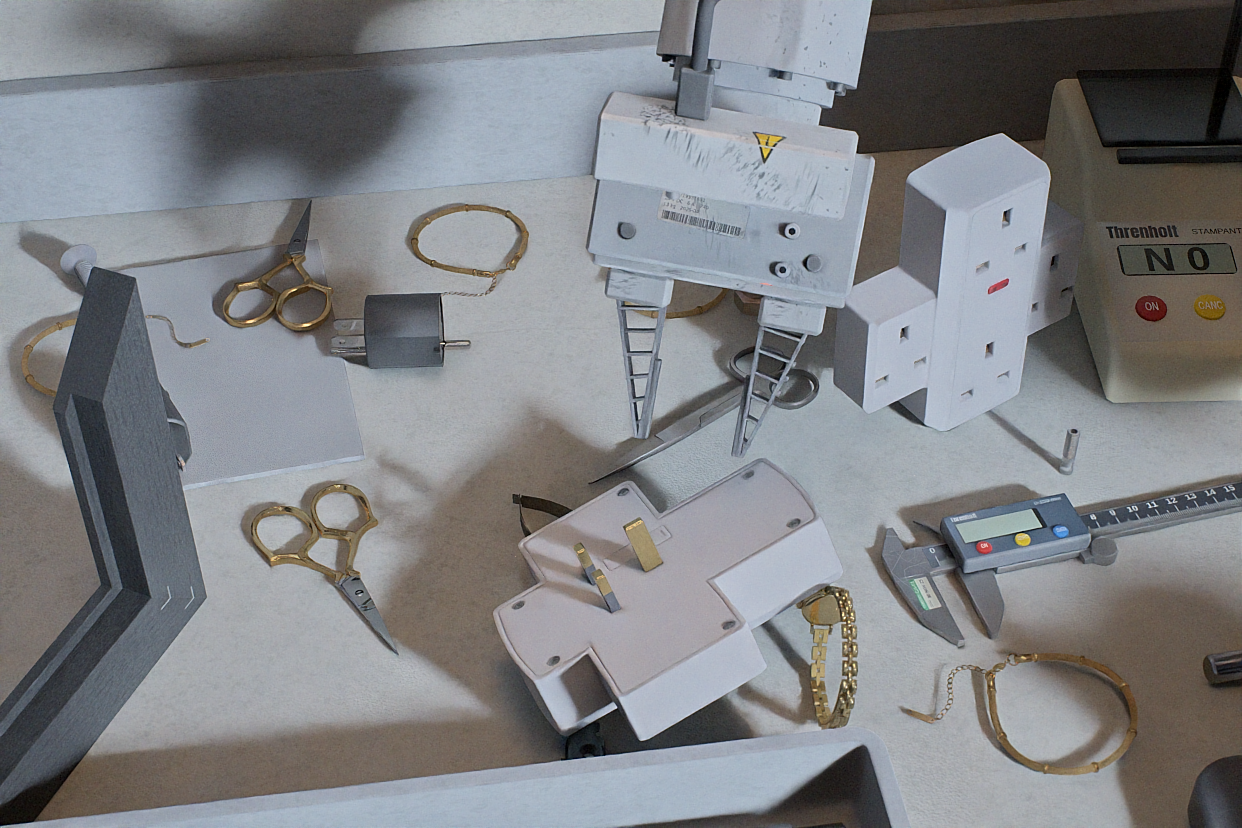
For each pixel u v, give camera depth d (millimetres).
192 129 1017
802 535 754
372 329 922
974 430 909
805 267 736
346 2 998
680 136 670
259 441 905
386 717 785
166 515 784
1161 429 908
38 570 849
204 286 993
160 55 1005
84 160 1021
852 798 741
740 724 780
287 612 828
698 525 780
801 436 907
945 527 844
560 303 984
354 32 1010
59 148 1014
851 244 733
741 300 971
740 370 935
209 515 873
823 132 678
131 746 775
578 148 1054
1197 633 813
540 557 803
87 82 998
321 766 767
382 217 1041
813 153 664
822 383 935
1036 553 836
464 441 908
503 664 805
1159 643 809
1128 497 874
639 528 758
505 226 1034
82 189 1033
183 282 996
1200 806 723
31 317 981
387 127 1030
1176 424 910
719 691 727
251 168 1037
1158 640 810
